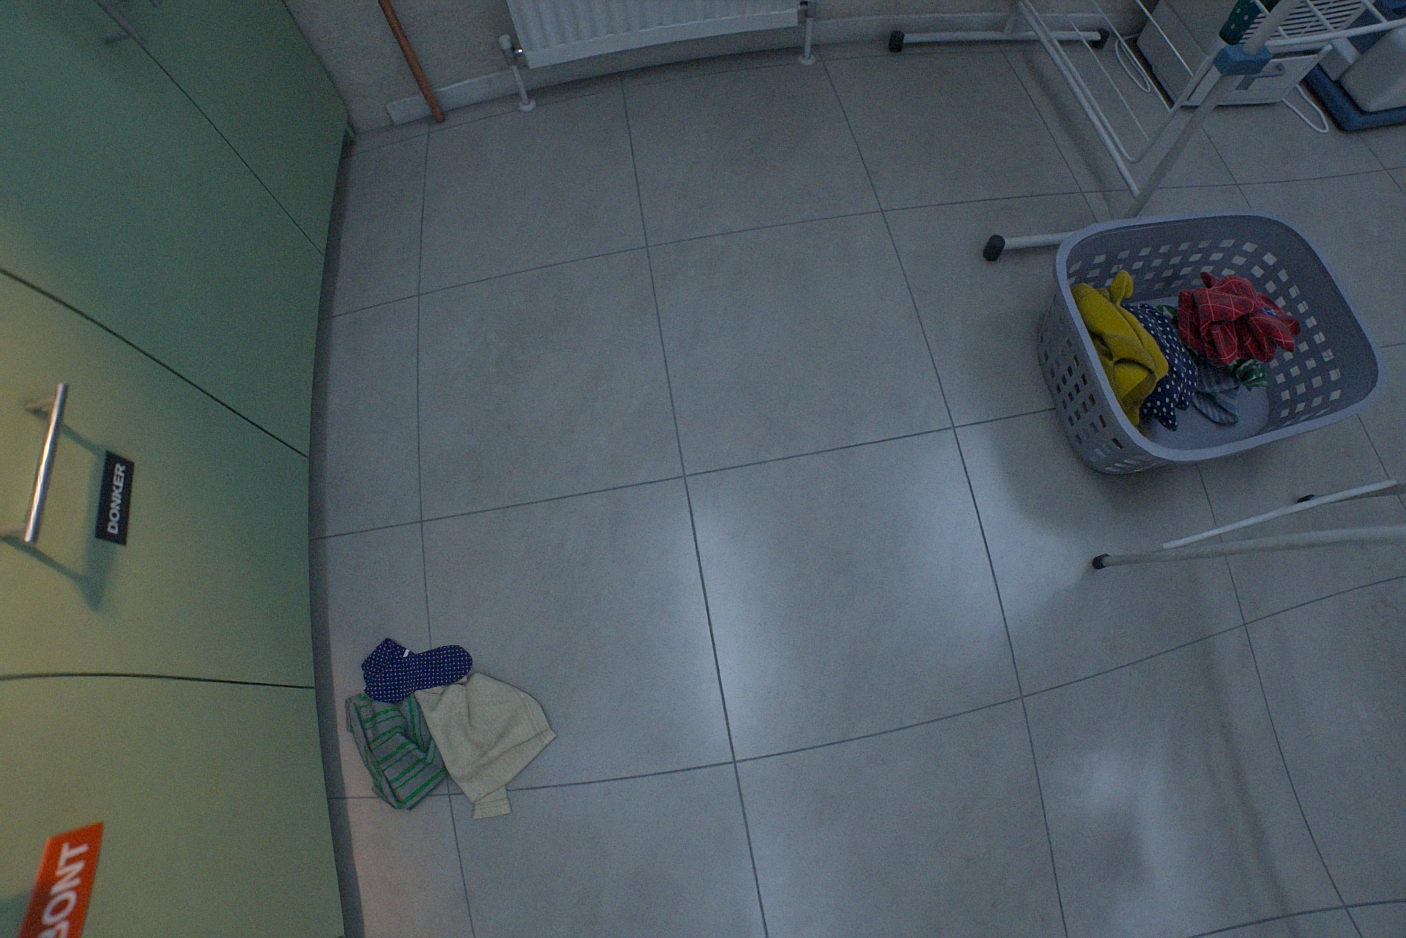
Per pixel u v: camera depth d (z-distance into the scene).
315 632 1.086
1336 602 1.009
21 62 0.578
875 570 1.085
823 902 0.919
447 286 1.299
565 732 1.023
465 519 1.143
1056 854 0.916
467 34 1.292
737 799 0.980
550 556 1.117
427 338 1.263
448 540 1.132
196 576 0.743
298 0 1.094
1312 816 0.900
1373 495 0.910
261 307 0.990
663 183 1.353
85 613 0.560
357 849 0.961
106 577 0.594
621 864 0.952
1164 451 0.883
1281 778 0.922
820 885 0.928
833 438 1.161
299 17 1.129
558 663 1.059
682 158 1.374
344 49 1.235
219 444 0.841
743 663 1.048
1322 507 1.068
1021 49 1.470
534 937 0.913
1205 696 0.977
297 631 0.954
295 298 1.106
